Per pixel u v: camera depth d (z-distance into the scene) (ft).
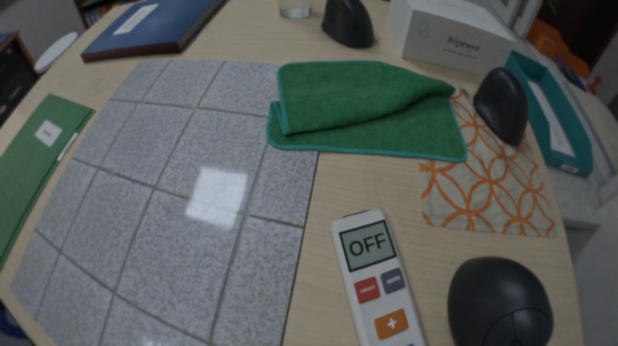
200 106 0.917
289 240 0.650
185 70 1.054
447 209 0.706
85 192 0.692
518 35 2.097
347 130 0.861
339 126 0.853
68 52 1.390
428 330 0.520
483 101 0.914
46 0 3.883
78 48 1.395
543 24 2.222
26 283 0.466
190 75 1.030
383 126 0.874
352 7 1.055
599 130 1.241
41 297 0.458
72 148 0.816
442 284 0.584
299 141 0.819
